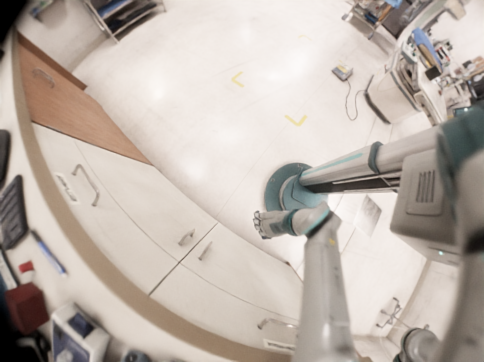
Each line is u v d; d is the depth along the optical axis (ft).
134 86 2.766
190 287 0.776
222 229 2.574
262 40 3.967
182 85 3.179
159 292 0.549
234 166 3.360
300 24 4.603
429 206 0.451
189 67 3.260
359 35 5.820
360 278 3.930
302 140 3.843
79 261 0.263
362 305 3.885
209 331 0.490
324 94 4.246
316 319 0.336
